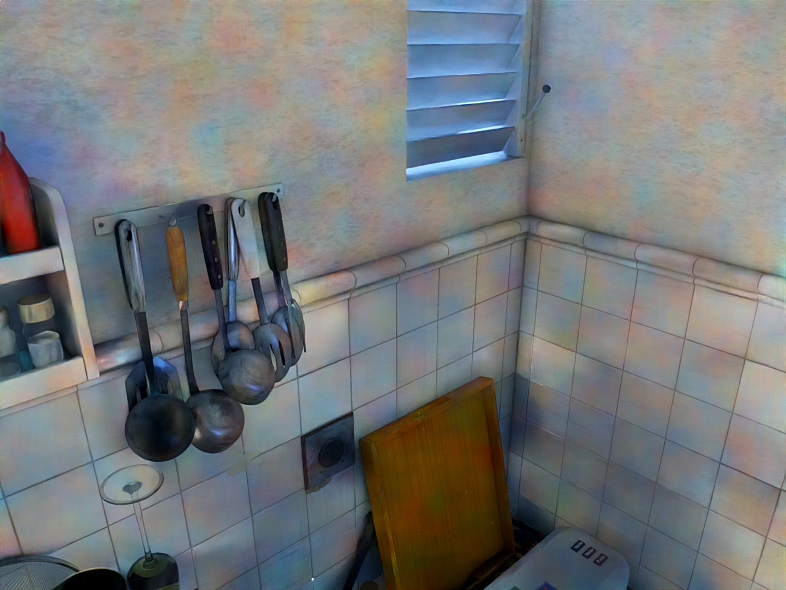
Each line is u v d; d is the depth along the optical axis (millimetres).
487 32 1173
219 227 877
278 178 920
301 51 887
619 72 1135
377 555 1331
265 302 935
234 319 894
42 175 705
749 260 1055
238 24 813
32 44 661
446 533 1350
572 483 1463
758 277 1027
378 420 1211
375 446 1203
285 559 1142
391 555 1208
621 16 1104
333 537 1217
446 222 1198
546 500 1538
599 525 1435
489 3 1157
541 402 1469
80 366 687
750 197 1028
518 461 1574
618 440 1338
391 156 1058
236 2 803
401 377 1222
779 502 1112
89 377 697
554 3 1191
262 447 1031
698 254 1117
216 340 880
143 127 768
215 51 802
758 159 1003
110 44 715
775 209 1004
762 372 1079
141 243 807
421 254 1136
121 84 736
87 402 807
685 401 1201
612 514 1400
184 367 892
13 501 774
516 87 1254
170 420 778
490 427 1409
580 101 1207
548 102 1259
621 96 1145
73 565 842
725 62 1001
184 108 796
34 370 658
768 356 1064
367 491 1248
